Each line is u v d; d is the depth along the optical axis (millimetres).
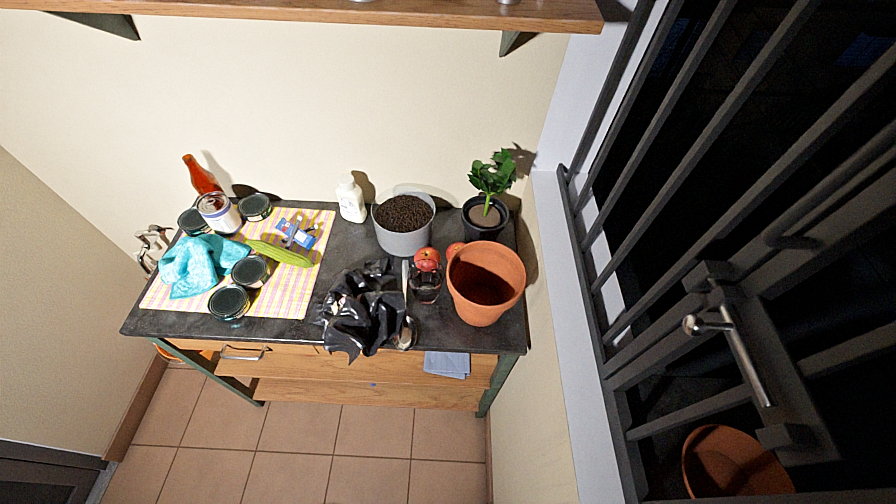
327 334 776
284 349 933
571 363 663
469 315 808
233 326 850
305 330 848
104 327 1292
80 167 1018
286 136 902
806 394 279
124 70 781
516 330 860
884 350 239
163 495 1323
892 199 232
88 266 1222
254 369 1162
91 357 1248
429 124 857
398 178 1000
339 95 807
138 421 1448
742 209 365
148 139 928
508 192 1025
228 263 917
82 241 1198
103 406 1303
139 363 1453
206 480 1352
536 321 824
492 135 874
